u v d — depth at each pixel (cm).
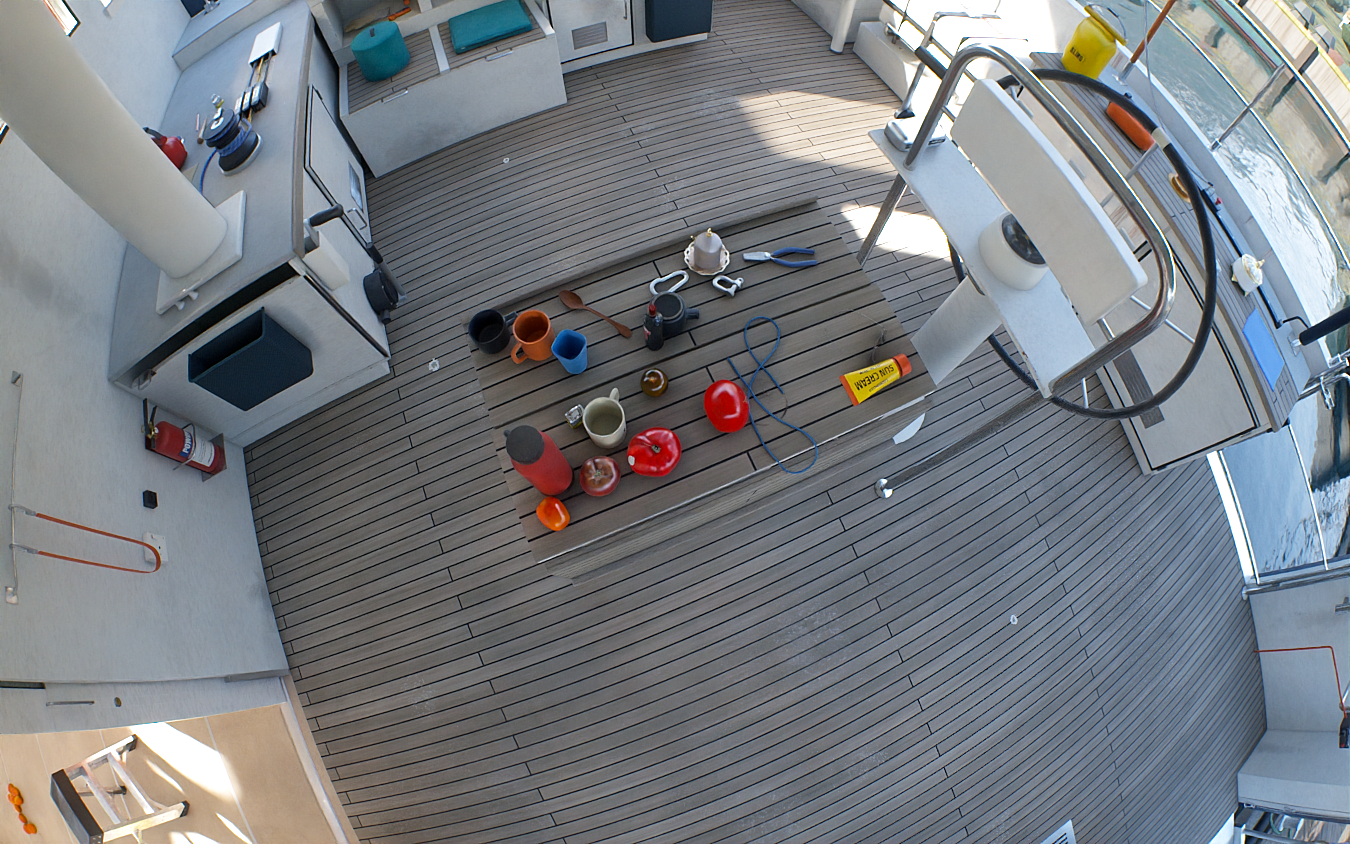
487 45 198.4
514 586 177.9
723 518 141.4
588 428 111.9
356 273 179.2
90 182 71.3
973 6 195.0
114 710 78.8
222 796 145.8
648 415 117.2
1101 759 152.2
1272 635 147.4
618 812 155.5
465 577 178.5
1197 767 143.1
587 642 172.8
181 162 134.9
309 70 165.7
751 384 118.8
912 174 106.1
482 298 209.3
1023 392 198.6
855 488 187.6
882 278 212.6
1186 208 129.2
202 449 148.7
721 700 167.3
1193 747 147.1
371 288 183.5
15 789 110.2
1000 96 72.8
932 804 153.2
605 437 106.5
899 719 163.8
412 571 178.7
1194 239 124.7
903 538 182.3
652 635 173.7
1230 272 121.9
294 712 161.0
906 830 150.6
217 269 119.8
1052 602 173.7
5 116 37.3
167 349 148.8
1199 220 66.1
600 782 158.7
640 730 164.3
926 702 165.1
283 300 136.5
